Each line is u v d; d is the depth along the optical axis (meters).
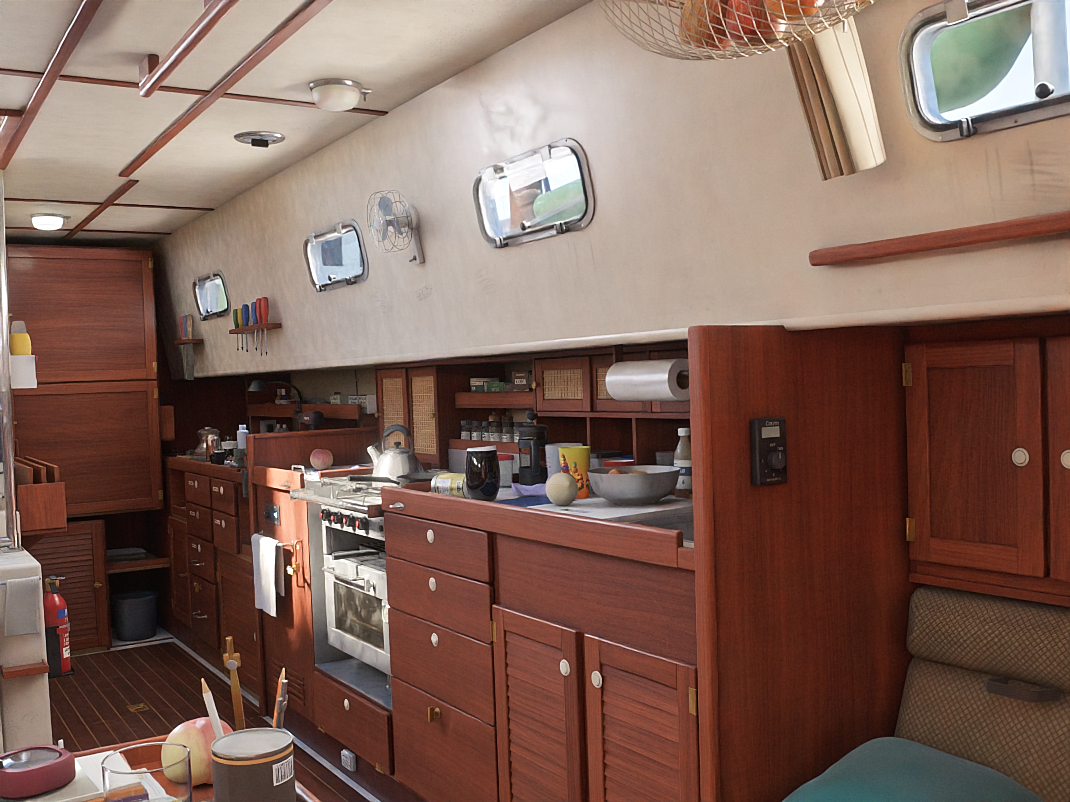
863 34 1.542
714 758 1.716
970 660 1.864
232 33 2.119
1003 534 1.831
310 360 3.703
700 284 1.969
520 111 2.306
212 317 4.525
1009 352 1.802
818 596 1.870
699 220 1.929
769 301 1.834
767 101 1.727
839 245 1.678
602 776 1.983
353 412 4.003
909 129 1.519
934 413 1.943
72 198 3.809
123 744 1.232
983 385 1.853
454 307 2.760
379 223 2.754
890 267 1.607
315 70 2.400
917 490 1.976
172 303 5.030
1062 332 1.734
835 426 1.895
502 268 2.522
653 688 1.849
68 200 3.844
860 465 1.935
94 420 4.720
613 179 2.102
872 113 1.502
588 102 2.107
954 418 1.906
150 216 4.282
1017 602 1.833
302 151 3.225
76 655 4.659
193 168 3.398
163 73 2.131
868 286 1.651
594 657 1.988
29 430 4.563
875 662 1.963
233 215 4.008
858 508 1.932
